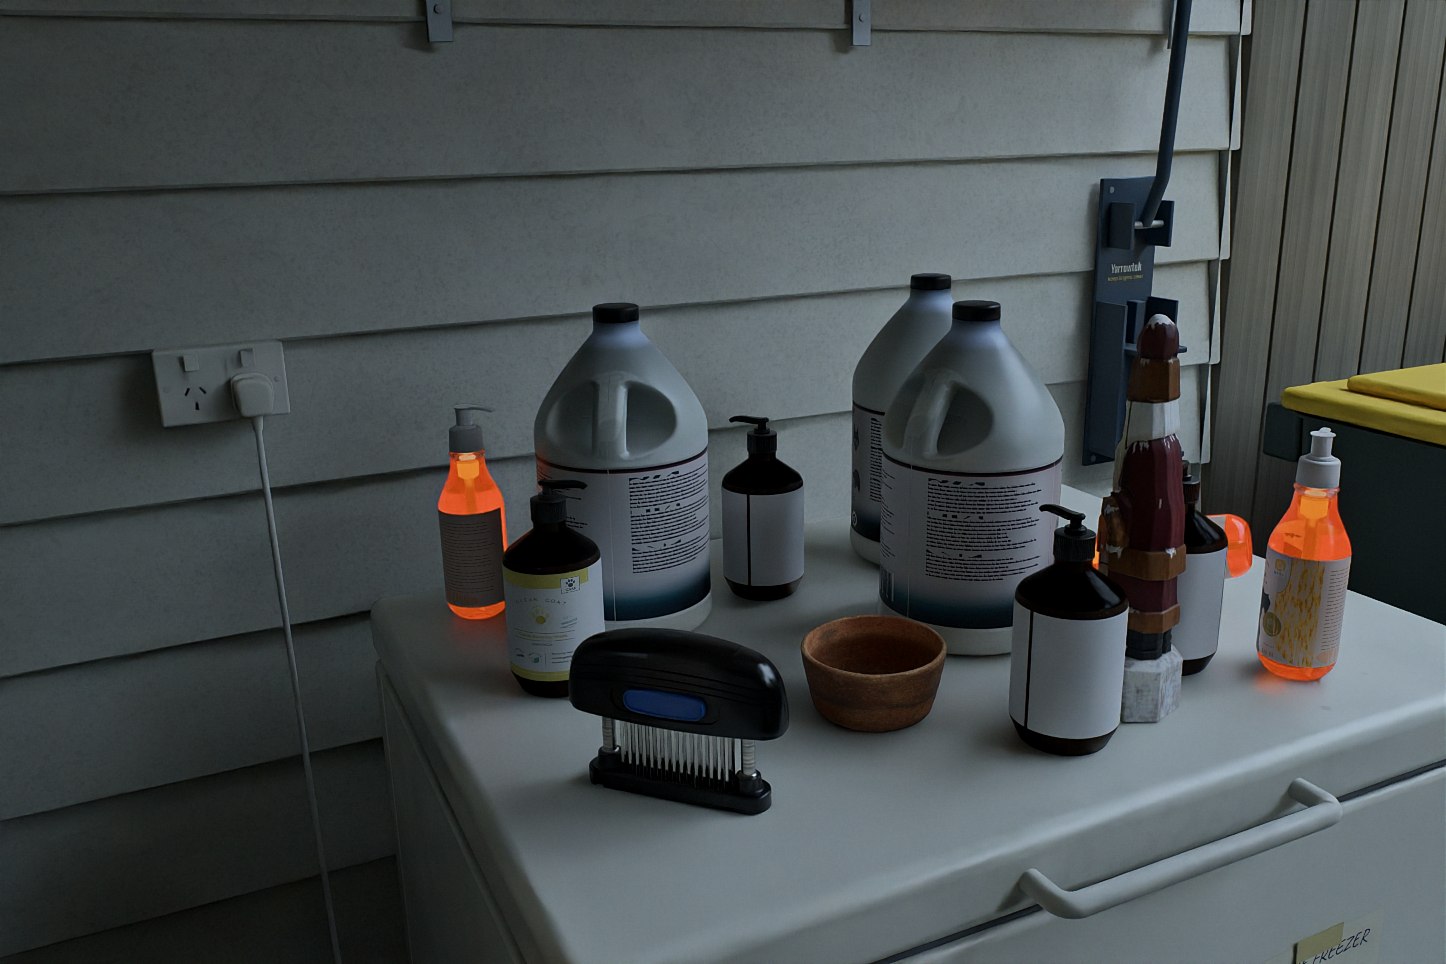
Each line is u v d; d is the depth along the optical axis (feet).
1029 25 4.806
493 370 4.243
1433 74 5.865
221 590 4.007
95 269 3.629
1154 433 2.779
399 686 3.439
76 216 3.590
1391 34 5.677
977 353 3.199
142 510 3.875
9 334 3.555
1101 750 2.811
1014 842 2.479
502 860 2.472
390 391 4.101
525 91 4.050
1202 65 5.291
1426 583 4.873
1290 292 5.806
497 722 3.007
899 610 3.377
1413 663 3.220
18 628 3.767
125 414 3.766
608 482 3.267
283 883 4.335
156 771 4.047
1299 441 5.420
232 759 4.147
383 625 3.660
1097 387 5.338
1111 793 2.631
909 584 3.323
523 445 4.323
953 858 2.421
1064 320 5.293
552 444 3.305
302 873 4.357
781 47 4.427
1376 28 5.625
